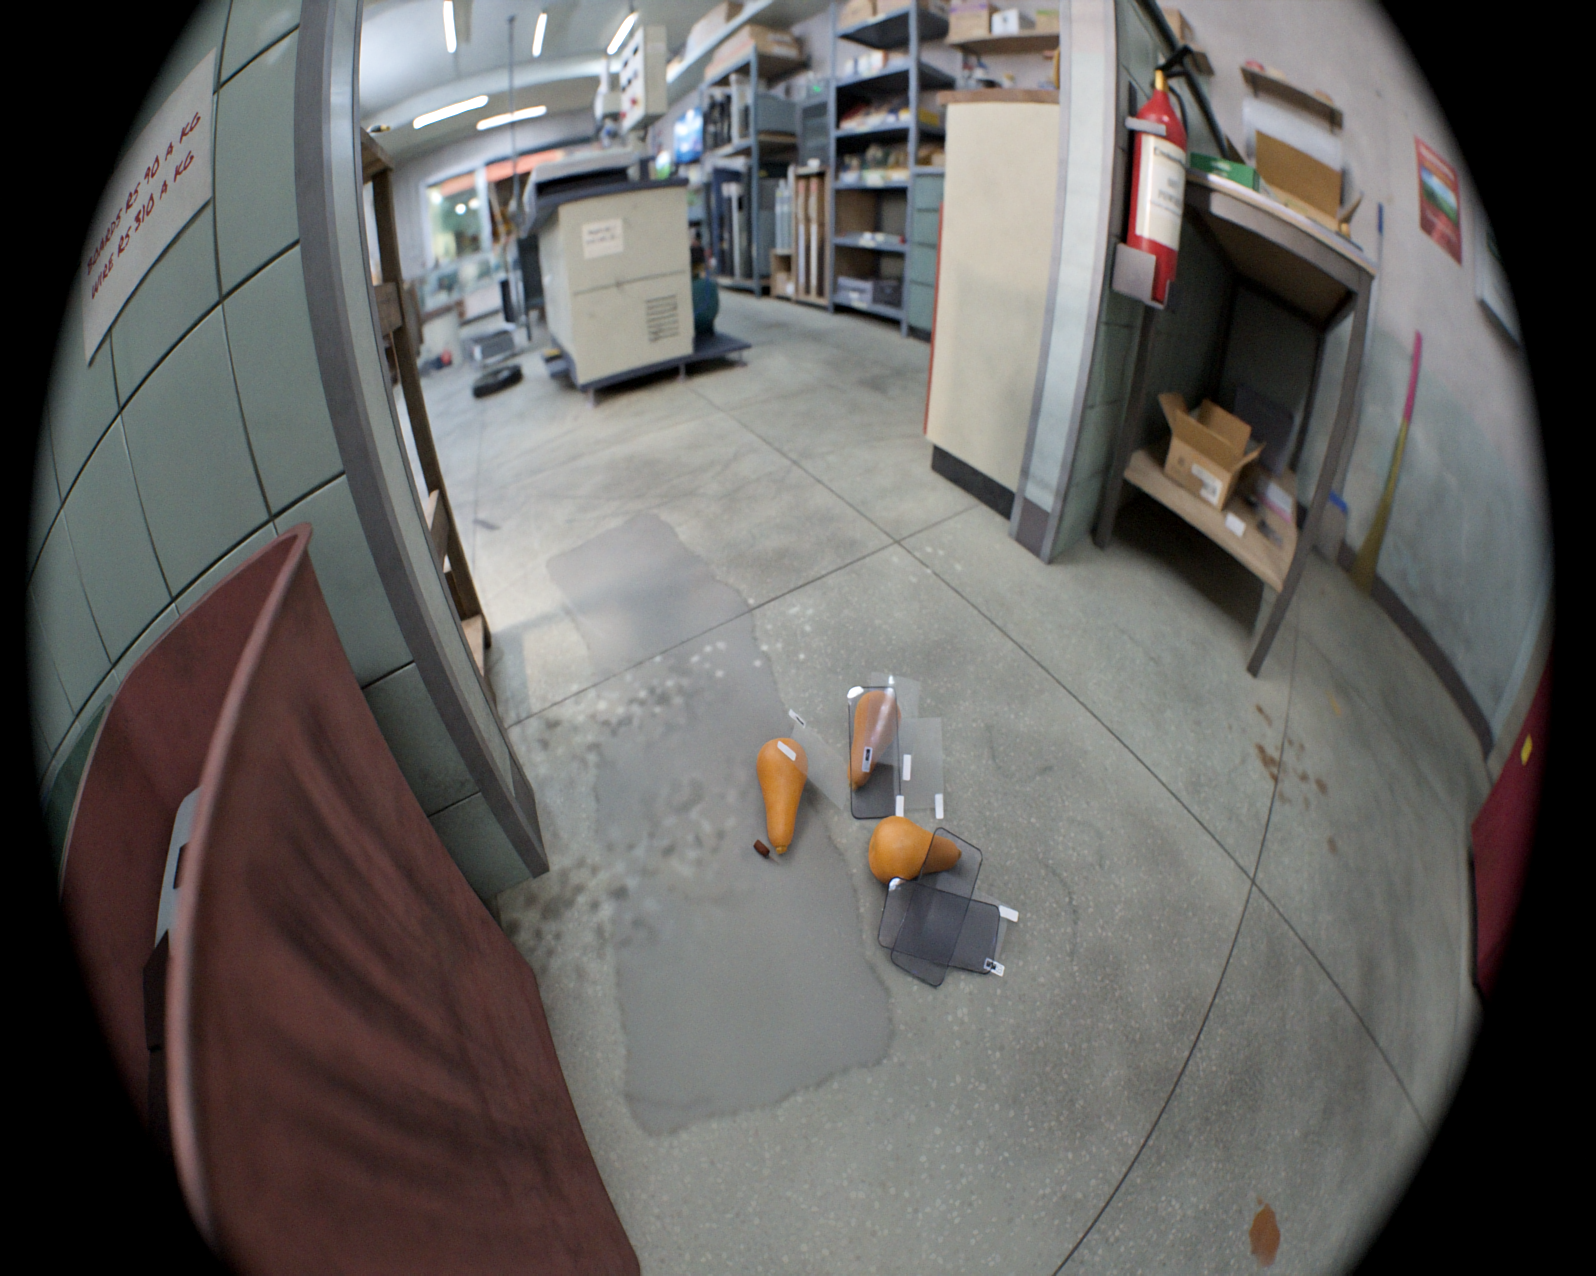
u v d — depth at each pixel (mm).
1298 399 1129
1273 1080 237
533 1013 371
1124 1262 181
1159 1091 304
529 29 2791
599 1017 418
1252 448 1060
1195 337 1172
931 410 1243
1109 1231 215
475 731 405
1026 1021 405
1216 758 604
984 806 602
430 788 391
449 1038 192
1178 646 803
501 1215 132
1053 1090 345
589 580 964
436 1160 114
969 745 674
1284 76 489
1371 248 509
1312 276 534
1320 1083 184
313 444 218
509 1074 249
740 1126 353
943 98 830
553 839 565
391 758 263
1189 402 1375
